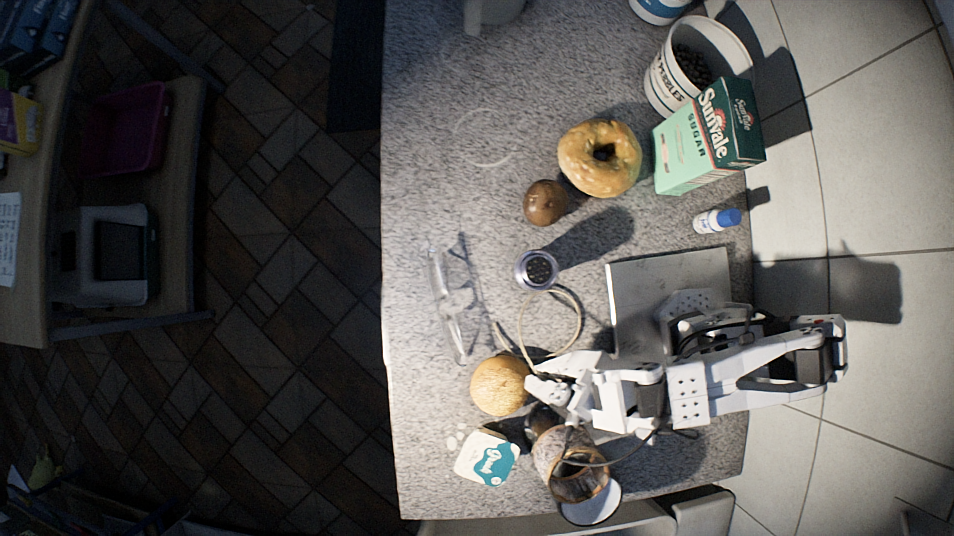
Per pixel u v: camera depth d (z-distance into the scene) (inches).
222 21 54.12
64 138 53.53
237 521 50.97
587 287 18.60
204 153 53.18
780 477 14.85
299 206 52.83
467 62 19.02
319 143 53.16
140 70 53.90
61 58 22.28
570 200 18.75
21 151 20.75
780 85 14.76
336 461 51.49
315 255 52.58
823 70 11.69
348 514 51.15
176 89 46.82
